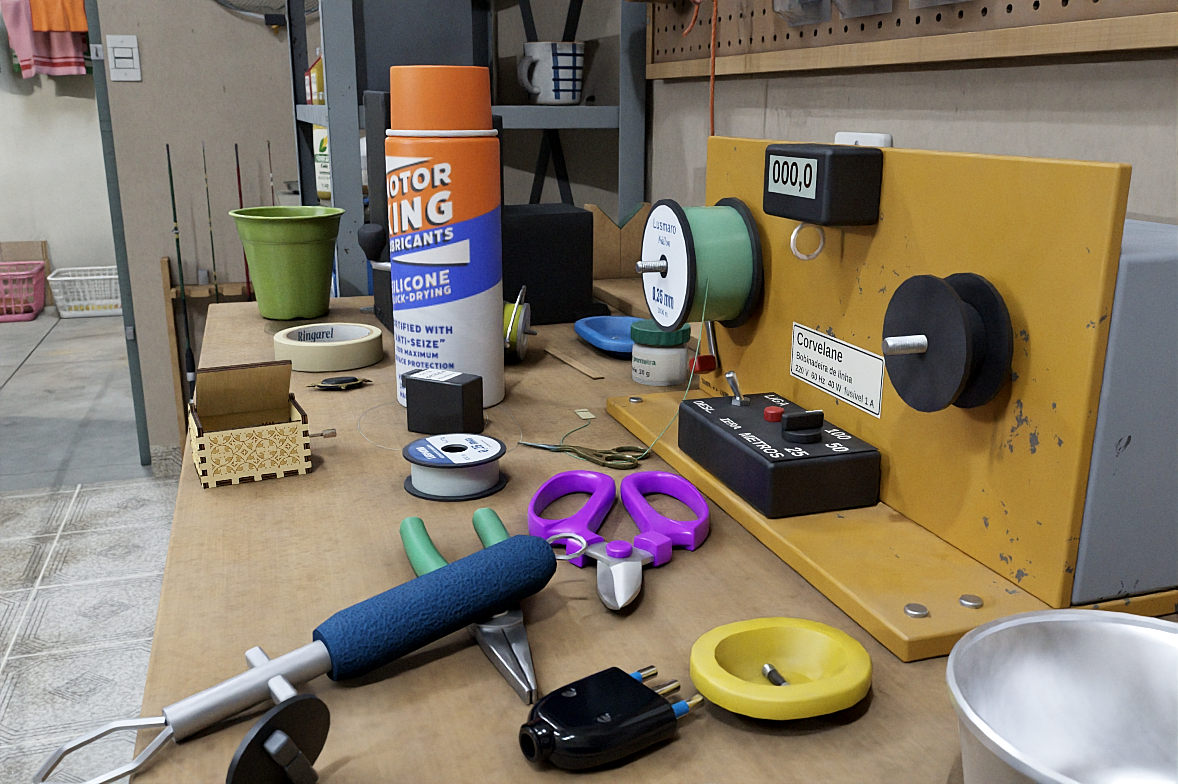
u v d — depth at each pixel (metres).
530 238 1.045
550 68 1.409
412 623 0.409
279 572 0.505
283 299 1.079
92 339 4.917
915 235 0.515
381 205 1.014
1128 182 0.395
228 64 2.880
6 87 5.427
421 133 0.712
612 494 0.582
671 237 0.668
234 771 0.314
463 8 1.284
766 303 0.673
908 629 0.428
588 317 1.025
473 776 0.352
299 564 0.514
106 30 2.767
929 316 0.456
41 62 5.180
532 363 0.916
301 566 0.512
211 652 0.431
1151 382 0.425
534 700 0.394
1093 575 0.443
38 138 5.533
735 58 1.045
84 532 2.703
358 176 1.239
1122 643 0.336
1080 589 0.444
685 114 1.239
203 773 0.353
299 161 2.070
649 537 0.514
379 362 0.917
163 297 2.985
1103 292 0.405
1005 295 0.457
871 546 0.508
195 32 2.834
